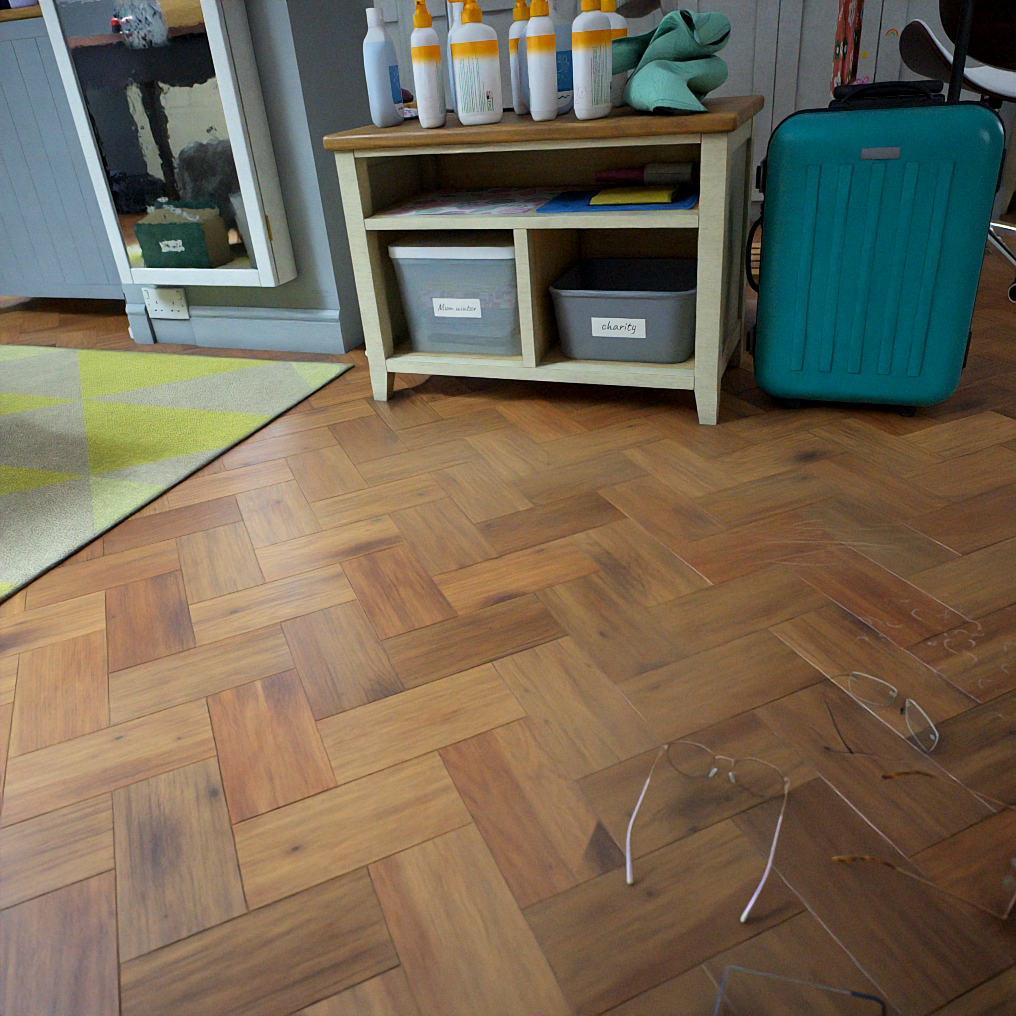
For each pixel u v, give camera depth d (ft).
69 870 2.804
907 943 2.360
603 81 4.882
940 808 2.747
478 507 4.785
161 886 2.720
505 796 2.934
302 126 6.634
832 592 3.819
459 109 5.218
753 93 10.246
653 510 4.598
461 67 5.081
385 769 3.089
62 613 4.167
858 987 2.264
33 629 4.064
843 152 4.714
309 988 2.382
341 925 2.547
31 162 8.407
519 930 2.487
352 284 7.446
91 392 7.018
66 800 3.079
